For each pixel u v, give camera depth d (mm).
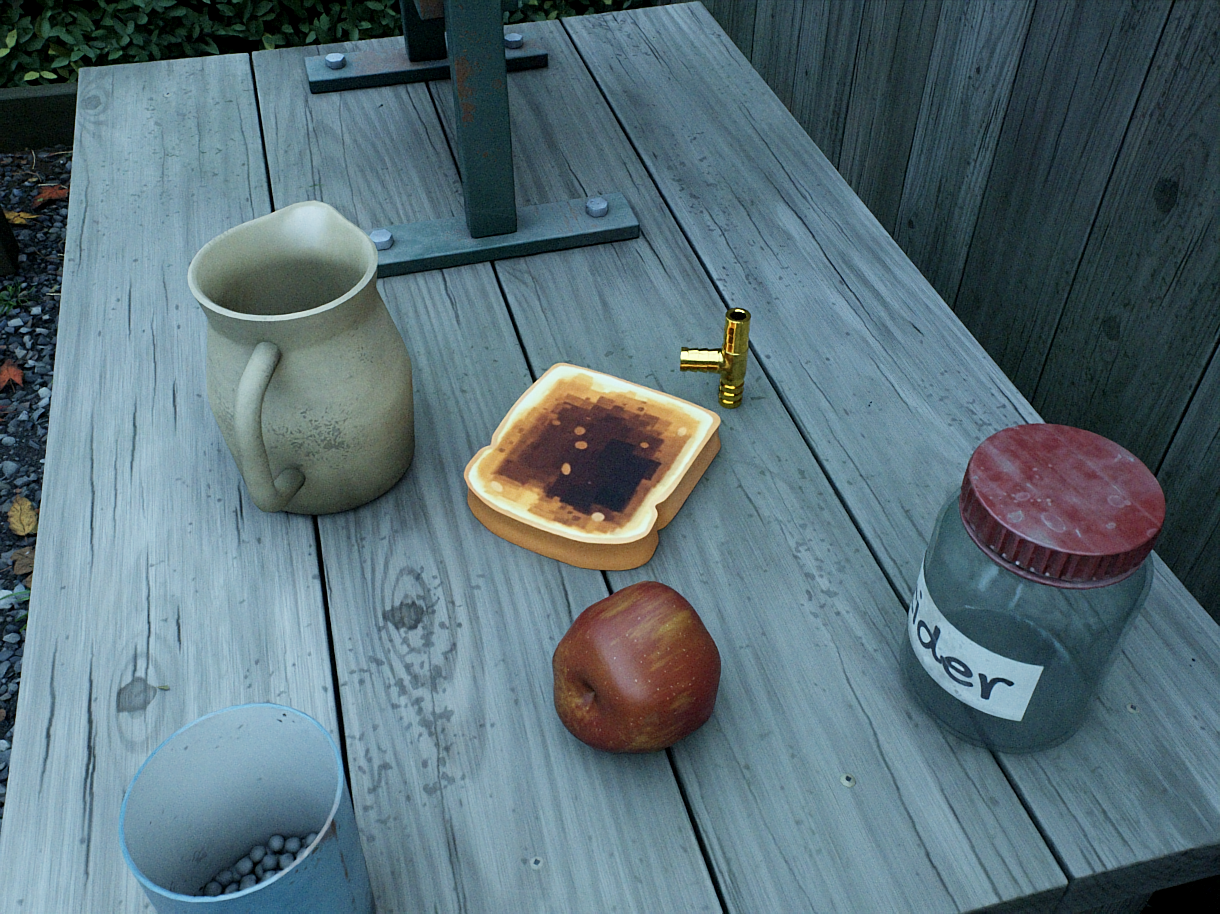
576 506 585
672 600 484
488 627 555
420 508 612
